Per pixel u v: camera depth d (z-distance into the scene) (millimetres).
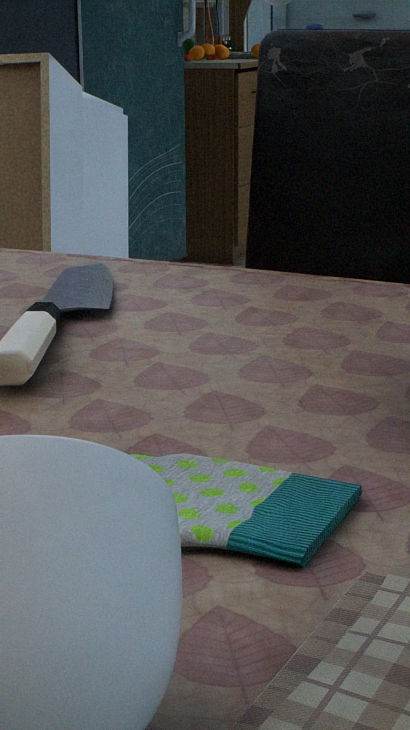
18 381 576
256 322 693
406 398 554
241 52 4756
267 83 849
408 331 664
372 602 334
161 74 3179
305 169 847
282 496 433
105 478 263
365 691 290
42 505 253
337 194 838
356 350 632
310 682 295
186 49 4581
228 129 4010
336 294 753
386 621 322
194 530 408
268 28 5617
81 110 2392
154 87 3152
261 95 853
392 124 804
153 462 470
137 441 512
